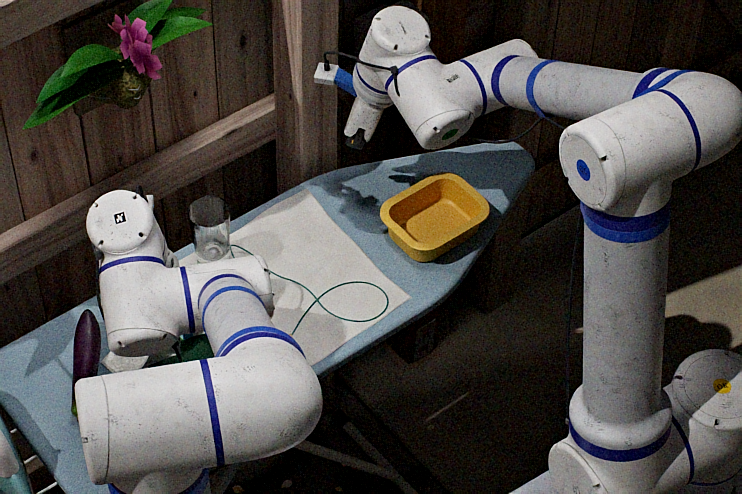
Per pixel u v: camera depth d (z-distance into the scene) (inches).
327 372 102.20
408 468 137.11
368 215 110.87
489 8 122.00
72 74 94.28
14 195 102.20
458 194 110.51
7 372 100.77
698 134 76.12
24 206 103.57
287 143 113.12
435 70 96.26
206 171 111.86
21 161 100.55
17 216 103.74
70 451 96.76
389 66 96.70
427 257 107.34
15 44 93.46
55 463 96.11
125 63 96.93
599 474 88.39
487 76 96.54
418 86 95.63
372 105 102.31
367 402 141.85
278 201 111.59
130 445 62.58
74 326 103.51
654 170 75.42
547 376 144.23
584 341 85.19
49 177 103.39
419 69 95.98
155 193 109.62
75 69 92.82
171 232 116.34
